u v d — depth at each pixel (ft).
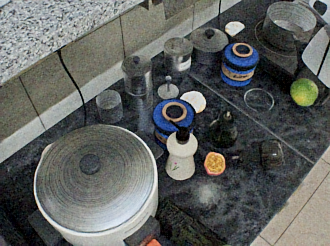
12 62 1.240
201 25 3.796
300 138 2.882
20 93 2.442
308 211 5.304
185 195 2.567
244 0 4.129
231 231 2.395
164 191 2.586
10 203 2.504
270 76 3.327
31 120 2.703
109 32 2.767
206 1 3.561
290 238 5.041
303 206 5.358
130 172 2.012
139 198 1.944
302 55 2.162
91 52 2.755
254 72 3.357
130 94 2.872
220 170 2.613
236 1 4.055
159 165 2.722
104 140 2.145
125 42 3.001
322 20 3.837
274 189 2.593
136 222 1.952
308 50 2.086
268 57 3.201
